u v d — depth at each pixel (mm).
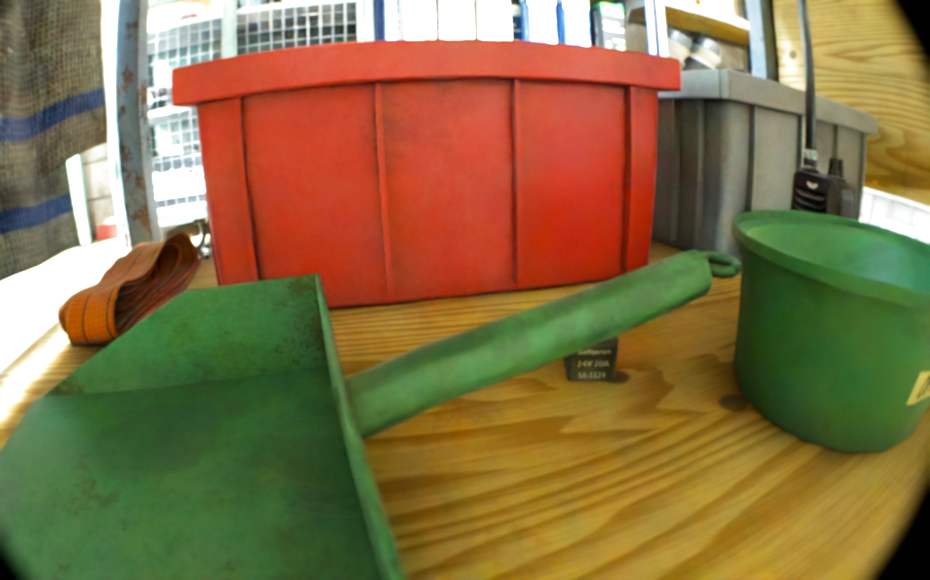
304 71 292
